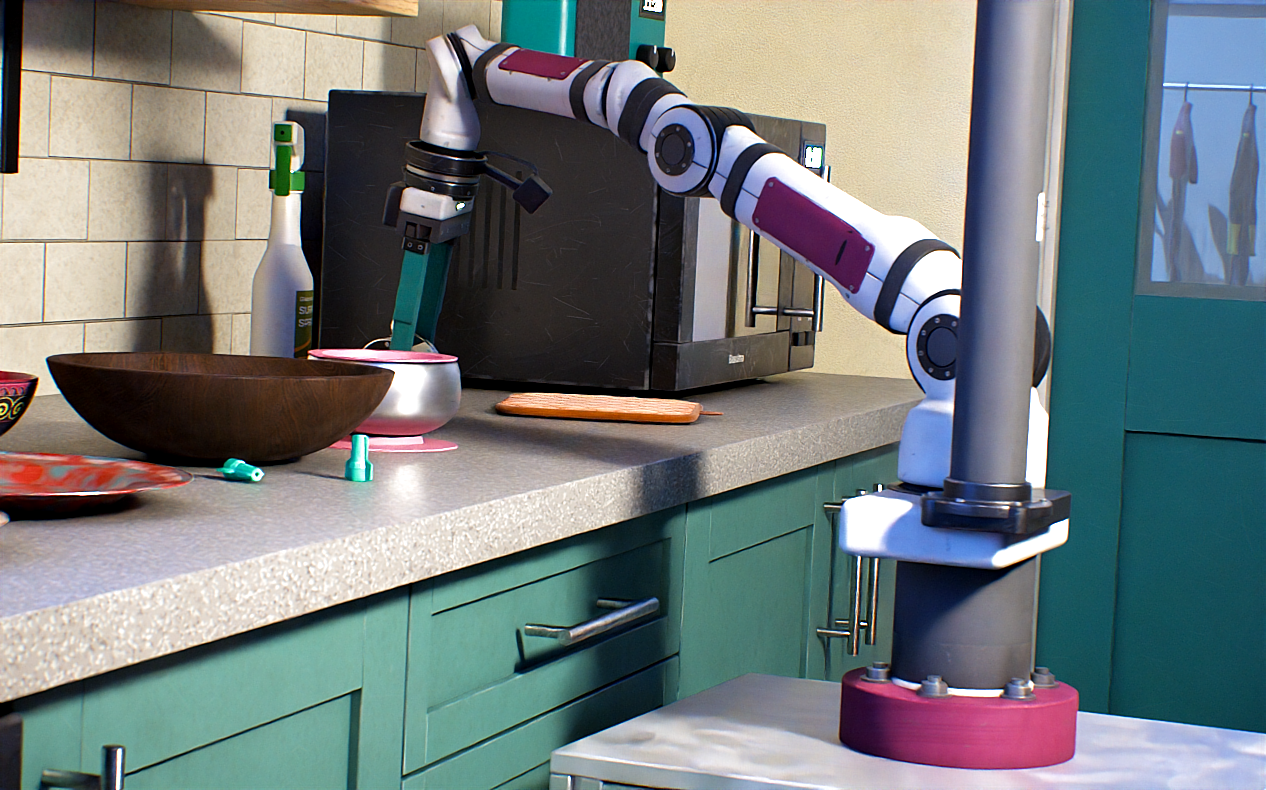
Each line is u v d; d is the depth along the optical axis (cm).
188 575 150.6
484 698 203.6
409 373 222.1
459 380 227.1
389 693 187.2
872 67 345.1
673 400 274.9
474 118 239.9
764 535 270.0
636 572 236.8
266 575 159.4
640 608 222.0
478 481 203.5
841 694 206.9
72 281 263.4
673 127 219.7
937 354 202.1
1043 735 200.2
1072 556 361.0
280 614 161.5
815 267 212.4
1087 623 360.8
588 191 285.7
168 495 185.8
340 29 314.6
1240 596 355.8
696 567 250.0
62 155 260.3
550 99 230.5
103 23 265.7
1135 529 359.7
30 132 254.8
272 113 300.1
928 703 198.8
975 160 192.1
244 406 198.9
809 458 268.2
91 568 150.9
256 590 158.4
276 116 301.0
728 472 243.3
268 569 159.6
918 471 202.4
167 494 186.4
